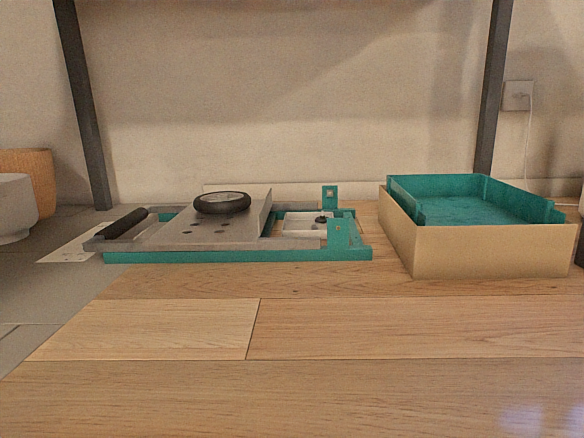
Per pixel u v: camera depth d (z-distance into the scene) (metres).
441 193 0.979
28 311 0.598
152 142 1.223
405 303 0.595
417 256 0.658
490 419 0.371
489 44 1.040
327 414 0.383
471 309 0.571
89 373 0.452
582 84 1.137
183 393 0.416
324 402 0.399
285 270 0.725
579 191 1.227
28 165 1.044
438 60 1.126
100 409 0.397
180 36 1.122
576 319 0.537
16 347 0.506
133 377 0.444
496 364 0.448
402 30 1.103
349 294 0.626
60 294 0.651
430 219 0.787
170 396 0.412
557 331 0.510
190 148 1.226
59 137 1.225
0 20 1.122
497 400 0.394
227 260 0.768
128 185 1.269
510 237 0.643
